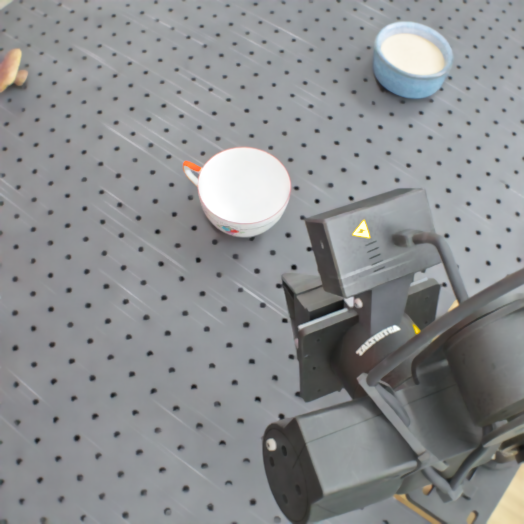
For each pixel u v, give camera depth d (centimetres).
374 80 78.4
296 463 34.5
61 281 64.3
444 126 75.8
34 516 53.9
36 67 76.8
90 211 68.0
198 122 73.9
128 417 58.6
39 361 60.4
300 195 70.2
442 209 70.5
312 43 80.6
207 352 61.9
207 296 64.5
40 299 63.3
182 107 74.8
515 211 71.1
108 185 69.5
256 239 67.6
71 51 78.2
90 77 76.3
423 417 35.6
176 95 75.6
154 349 61.7
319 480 32.3
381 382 37.1
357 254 37.6
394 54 75.7
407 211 38.3
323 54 79.8
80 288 64.0
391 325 42.2
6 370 59.8
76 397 59.6
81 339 61.7
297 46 80.2
